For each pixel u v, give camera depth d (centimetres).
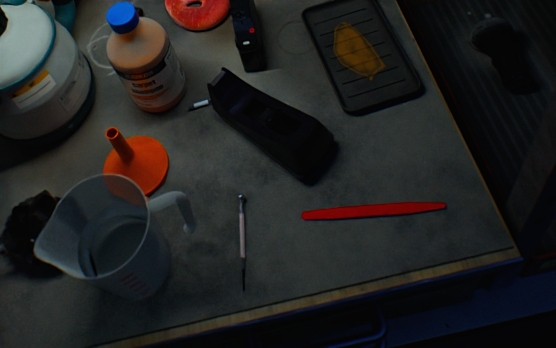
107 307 64.4
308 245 64.3
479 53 91.3
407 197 65.4
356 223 64.7
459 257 60.7
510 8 95.1
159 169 71.9
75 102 76.2
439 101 71.6
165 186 71.7
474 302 76.3
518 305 75.1
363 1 82.5
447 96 84.8
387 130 70.6
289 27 82.7
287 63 79.1
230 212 68.2
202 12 84.0
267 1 86.3
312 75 77.2
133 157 70.7
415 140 69.2
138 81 72.2
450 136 68.6
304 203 67.2
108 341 62.3
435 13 97.3
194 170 72.3
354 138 70.8
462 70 90.0
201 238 67.0
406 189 65.9
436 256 61.1
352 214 65.0
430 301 71.9
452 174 65.9
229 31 84.3
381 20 79.6
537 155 50.8
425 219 63.6
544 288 75.7
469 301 76.4
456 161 66.7
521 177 55.6
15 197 74.8
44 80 70.8
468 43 92.7
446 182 65.5
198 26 84.0
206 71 80.9
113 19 67.8
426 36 94.9
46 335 63.9
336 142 70.9
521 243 62.7
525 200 56.1
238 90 73.9
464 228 62.3
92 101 80.1
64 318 64.6
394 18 80.2
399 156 68.4
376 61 76.2
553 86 85.7
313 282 61.9
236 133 74.2
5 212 73.8
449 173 66.1
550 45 89.8
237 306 61.9
